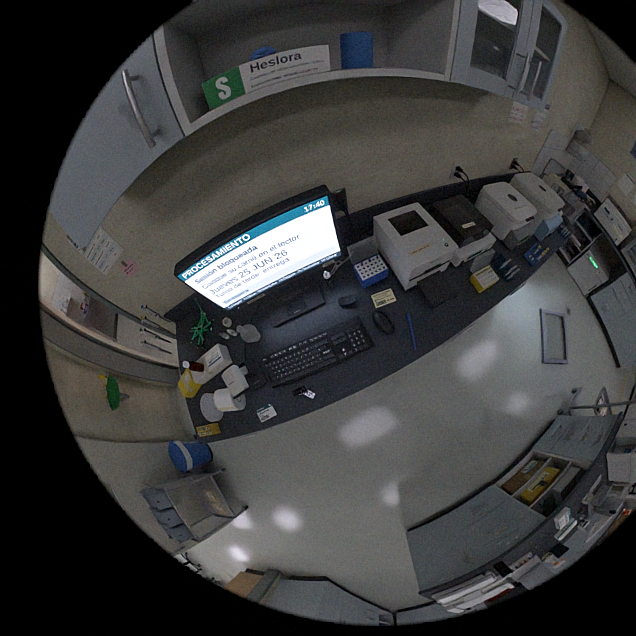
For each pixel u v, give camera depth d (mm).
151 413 707
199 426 493
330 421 1297
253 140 402
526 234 878
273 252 545
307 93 359
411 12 129
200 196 425
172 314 657
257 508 761
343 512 879
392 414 1337
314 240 602
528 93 307
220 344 646
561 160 1360
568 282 1901
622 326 1167
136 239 316
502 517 464
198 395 564
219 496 599
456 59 208
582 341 1523
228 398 510
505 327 1653
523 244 972
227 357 642
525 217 811
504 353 1539
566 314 1695
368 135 584
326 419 1303
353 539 700
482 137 784
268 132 408
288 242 548
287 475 1024
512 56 182
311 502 908
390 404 1375
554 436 900
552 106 616
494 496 726
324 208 517
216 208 500
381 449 1199
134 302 437
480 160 950
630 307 1021
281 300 777
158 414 793
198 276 427
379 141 626
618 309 1224
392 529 781
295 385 642
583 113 672
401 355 705
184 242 495
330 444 1205
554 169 1482
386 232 721
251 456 1061
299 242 574
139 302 463
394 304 797
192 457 710
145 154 104
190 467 617
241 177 477
